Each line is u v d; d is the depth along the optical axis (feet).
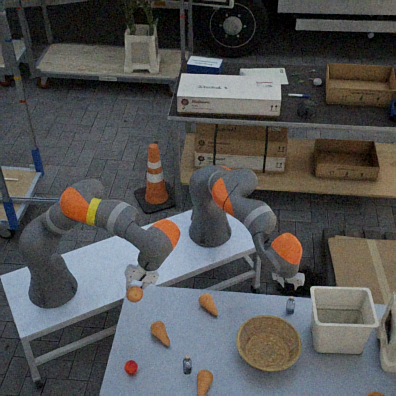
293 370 8.282
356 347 8.336
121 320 8.936
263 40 18.345
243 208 8.296
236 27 17.955
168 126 15.916
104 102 16.842
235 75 12.836
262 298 9.243
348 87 12.387
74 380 10.132
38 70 16.731
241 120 11.525
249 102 11.364
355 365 8.347
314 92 12.277
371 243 11.775
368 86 12.407
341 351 8.422
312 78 12.710
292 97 12.137
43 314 9.427
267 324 8.665
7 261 12.196
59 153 15.005
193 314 9.012
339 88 11.694
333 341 8.257
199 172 9.875
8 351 10.564
